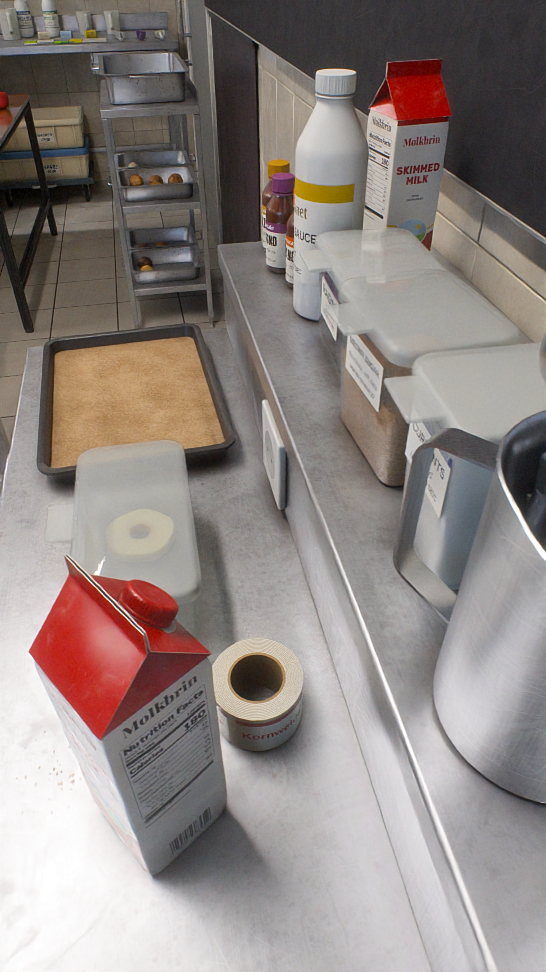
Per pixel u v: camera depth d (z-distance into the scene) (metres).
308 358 0.671
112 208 4.192
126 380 0.865
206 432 0.767
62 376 0.866
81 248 3.659
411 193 0.740
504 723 0.298
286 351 0.682
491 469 0.297
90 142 4.499
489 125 0.697
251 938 0.393
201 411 0.804
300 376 0.644
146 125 4.502
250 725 0.458
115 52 3.666
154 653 0.313
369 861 0.426
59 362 0.898
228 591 0.602
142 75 2.300
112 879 0.418
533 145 0.626
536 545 0.232
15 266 2.688
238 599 0.594
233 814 0.449
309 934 0.395
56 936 0.394
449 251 0.878
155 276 2.785
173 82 2.337
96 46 3.626
